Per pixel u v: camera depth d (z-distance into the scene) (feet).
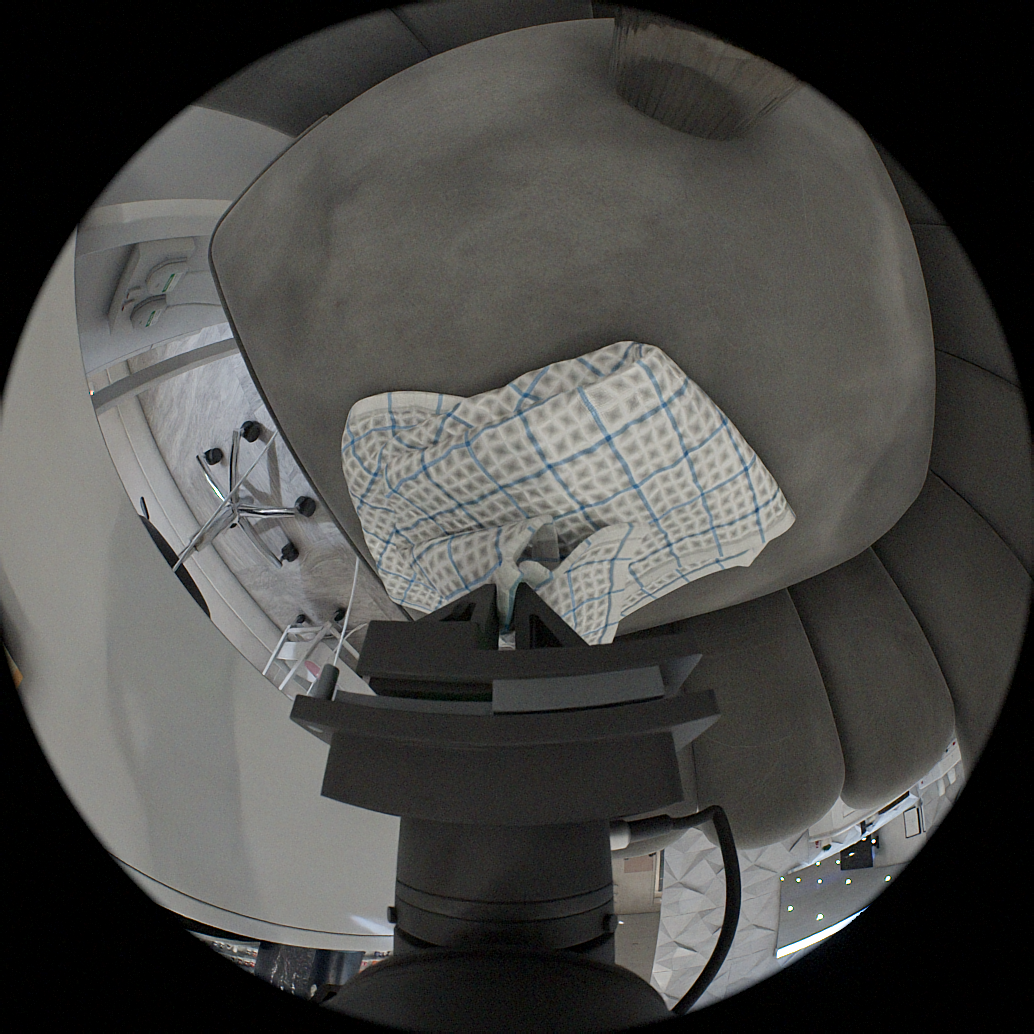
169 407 2.371
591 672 0.241
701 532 0.516
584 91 0.191
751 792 0.416
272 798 0.333
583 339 0.442
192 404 2.324
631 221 0.327
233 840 0.211
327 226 0.365
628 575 0.589
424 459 0.495
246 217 0.340
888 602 0.478
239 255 0.392
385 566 0.720
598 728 0.200
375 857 0.436
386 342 0.479
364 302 0.442
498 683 0.244
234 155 0.308
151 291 0.502
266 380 0.561
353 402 0.549
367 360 0.500
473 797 0.175
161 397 2.306
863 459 0.426
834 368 0.359
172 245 0.449
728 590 0.666
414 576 0.744
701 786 0.510
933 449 0.378
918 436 0.358
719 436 0.412
